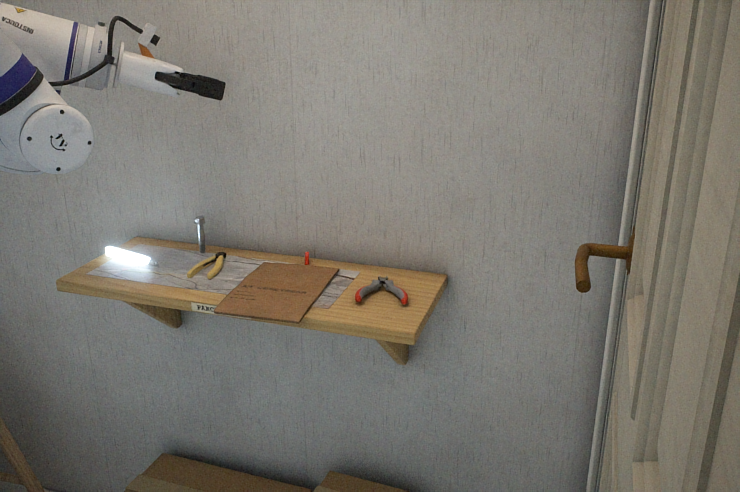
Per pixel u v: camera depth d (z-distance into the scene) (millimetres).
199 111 1336
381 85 1214
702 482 302
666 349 526
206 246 1424
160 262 1342
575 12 1084
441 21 1148
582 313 1243
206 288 1231
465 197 1236
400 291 1187
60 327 1634
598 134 1134
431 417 1411
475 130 1191
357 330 1109
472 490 1441
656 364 539
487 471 1414
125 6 1309
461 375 1358
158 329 1548
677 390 438
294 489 1522
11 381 1746
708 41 456
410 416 1425
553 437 1343
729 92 375
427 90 1193
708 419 294
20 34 1067
